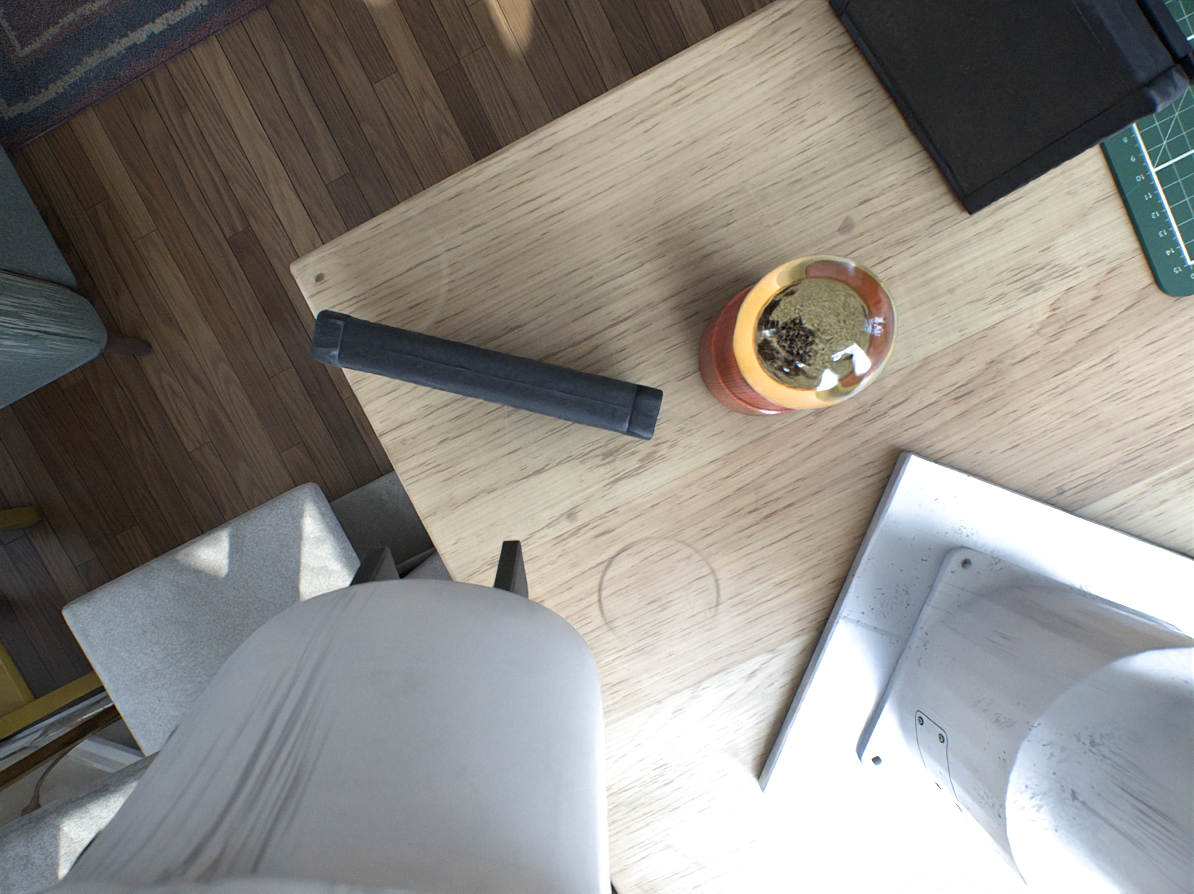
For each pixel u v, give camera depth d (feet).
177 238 3.267
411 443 0.888
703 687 0.911
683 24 3.083
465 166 3.185
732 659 0.906
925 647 0.824
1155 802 0.539
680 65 0.825
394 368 0.586
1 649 2.951
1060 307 0.841
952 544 0.848
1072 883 0.633
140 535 3.440
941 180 0.829
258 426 3.356
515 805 0.210
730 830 0.933
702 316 0.857
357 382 0.881
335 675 0.243
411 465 0.891
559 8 3.093
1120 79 0.556
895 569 0.854
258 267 3.269
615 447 0.879
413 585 0.301
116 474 3.408
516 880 0.184
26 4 3.151
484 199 0.850
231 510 3.409
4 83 3.194
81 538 3.452
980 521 0.844
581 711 0.272
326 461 3.364
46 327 2.490
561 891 0.192
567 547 0.896
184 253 3.274
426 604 0.284
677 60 0.824
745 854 0.936
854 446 0.869
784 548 0.887
